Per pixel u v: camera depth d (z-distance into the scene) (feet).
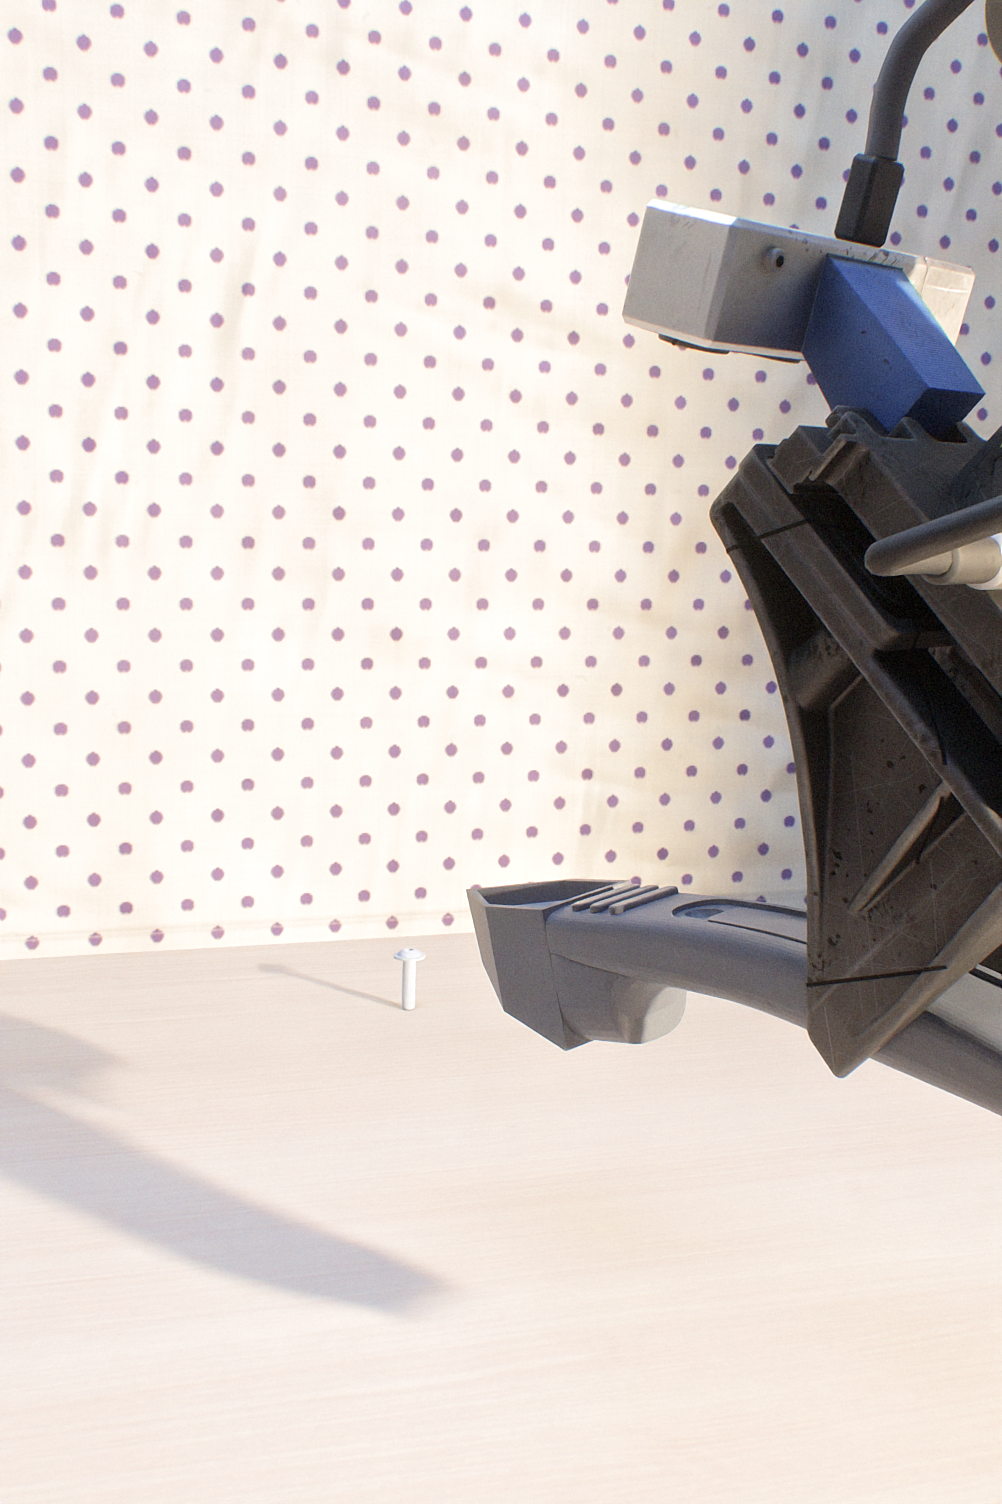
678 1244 1.509
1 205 2.155
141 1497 1.122
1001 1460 1.190
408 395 2.346
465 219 2.332
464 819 2.466
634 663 2.507
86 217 2.187
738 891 2.617
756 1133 1.766
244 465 2.295
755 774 2.594
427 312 2.336
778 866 2.631
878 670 1.061
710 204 2.432
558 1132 1.755
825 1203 1.601
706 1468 1.171
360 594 2.369
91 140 2.174
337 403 2.319
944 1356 1.329
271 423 2.297
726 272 1.107
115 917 2.338
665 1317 1.378
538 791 2.494
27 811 2.281
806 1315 1.388
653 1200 1.598
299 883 2.408
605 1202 1.591
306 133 2.252
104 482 2.244
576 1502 1.129
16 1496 1.120
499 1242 1.504
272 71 2.227
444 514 2.387
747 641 2.556
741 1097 1.867
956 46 2.507
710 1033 2.076
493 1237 1.513
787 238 1.134
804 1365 1.310
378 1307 1.382
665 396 2.457
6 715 2.253
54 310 2.193
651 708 2.526
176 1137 1.716
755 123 2.434
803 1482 1.158
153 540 2.275
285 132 2.244
